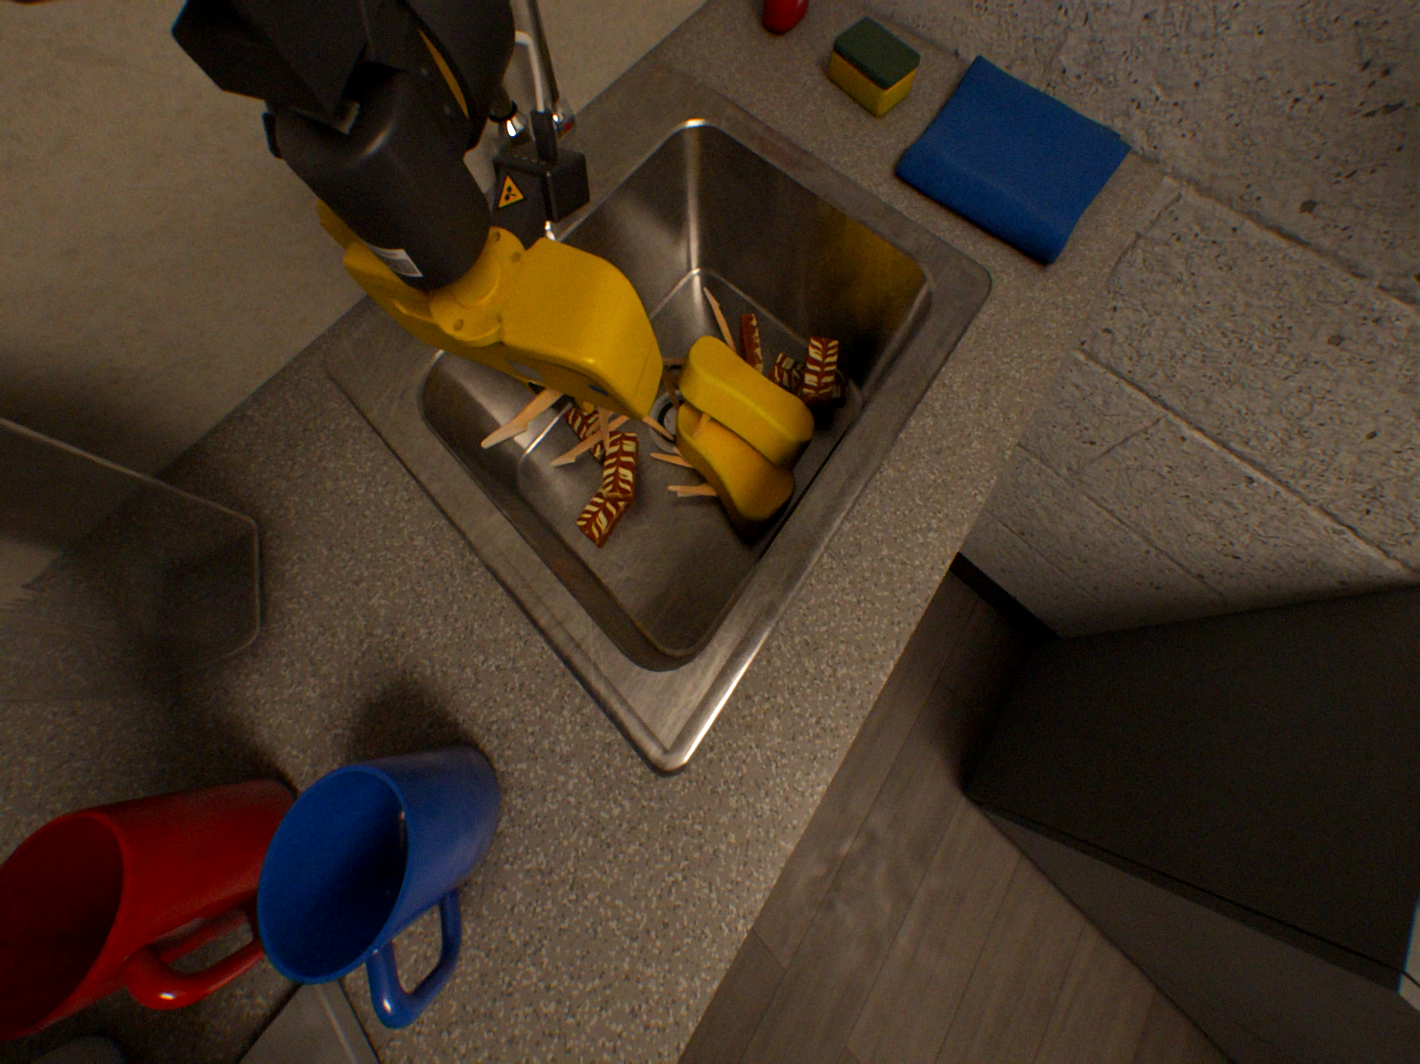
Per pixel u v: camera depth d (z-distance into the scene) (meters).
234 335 0.371
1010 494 0.923
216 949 0.275
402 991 0.206
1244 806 0.570
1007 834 0.988
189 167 0.304
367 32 0.134
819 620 0.330
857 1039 0.955
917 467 0.367
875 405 0.383
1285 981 0.523
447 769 0.257
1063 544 0.908
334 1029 0.251
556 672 0.322
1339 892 0.456
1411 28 0.337
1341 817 0.487
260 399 0.398
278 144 0.150
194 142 0.300
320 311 0.411
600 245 0.495
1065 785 0.836
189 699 0.320
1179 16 0.407
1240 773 0.595
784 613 0.331
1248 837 0.548
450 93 0.173
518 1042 0.259
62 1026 0.265
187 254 0.325
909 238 0.441
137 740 0.312
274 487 0.371
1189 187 0.470
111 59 0.260
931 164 0.447
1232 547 0.675
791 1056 0.948
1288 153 0.413
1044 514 0.893
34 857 0.216
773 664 0.321
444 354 0.411
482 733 0.310
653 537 0.531
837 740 0.305
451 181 0.172
